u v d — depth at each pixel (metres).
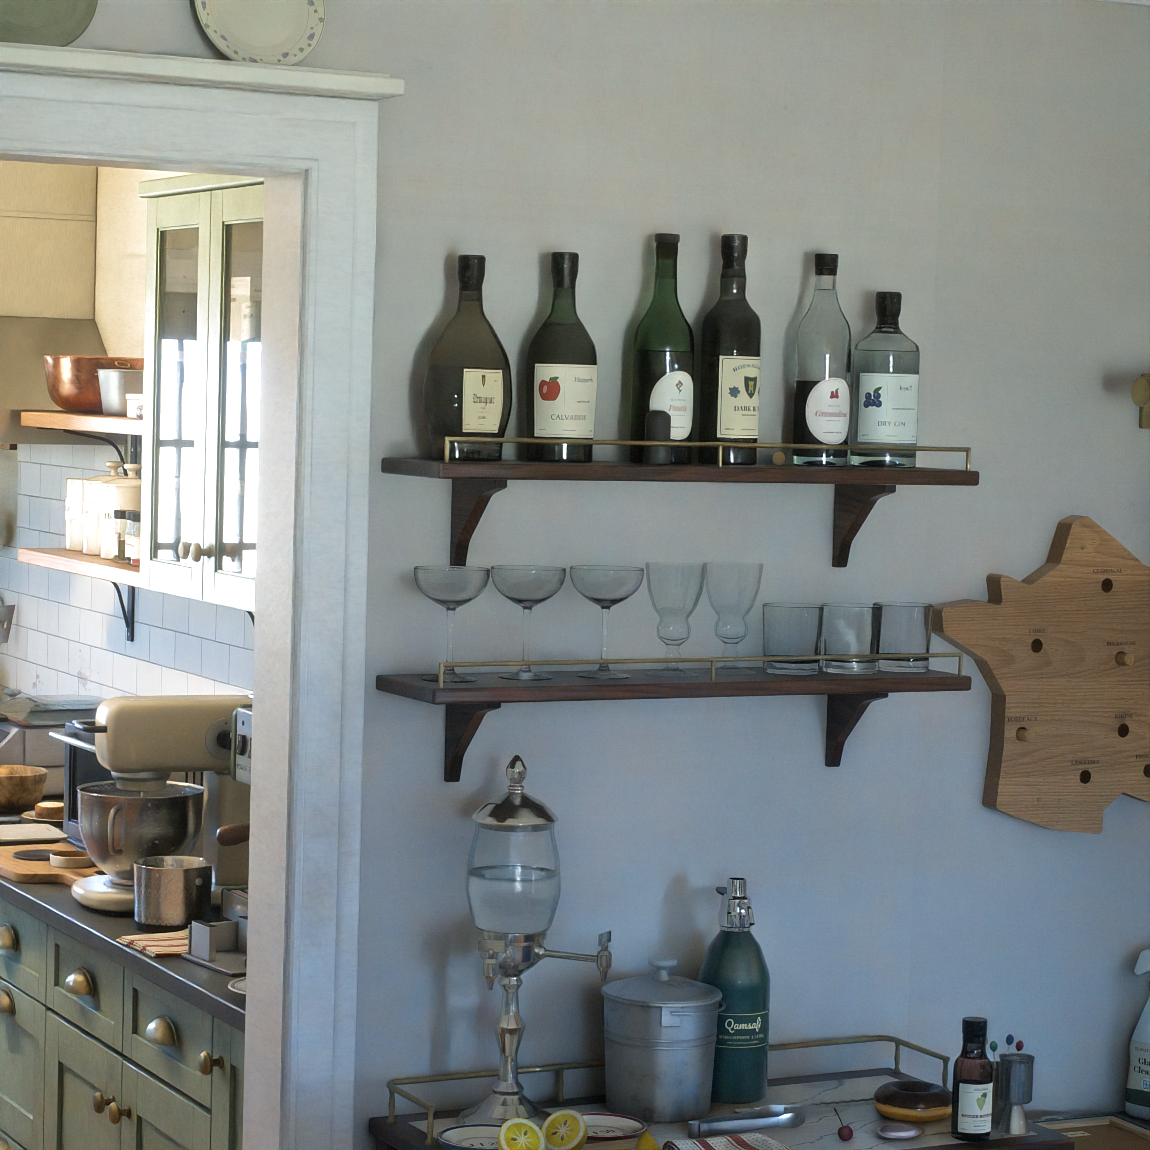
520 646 3.861
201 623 6.062
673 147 3.915
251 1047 3.831
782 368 4.017
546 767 3.891
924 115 4.096
